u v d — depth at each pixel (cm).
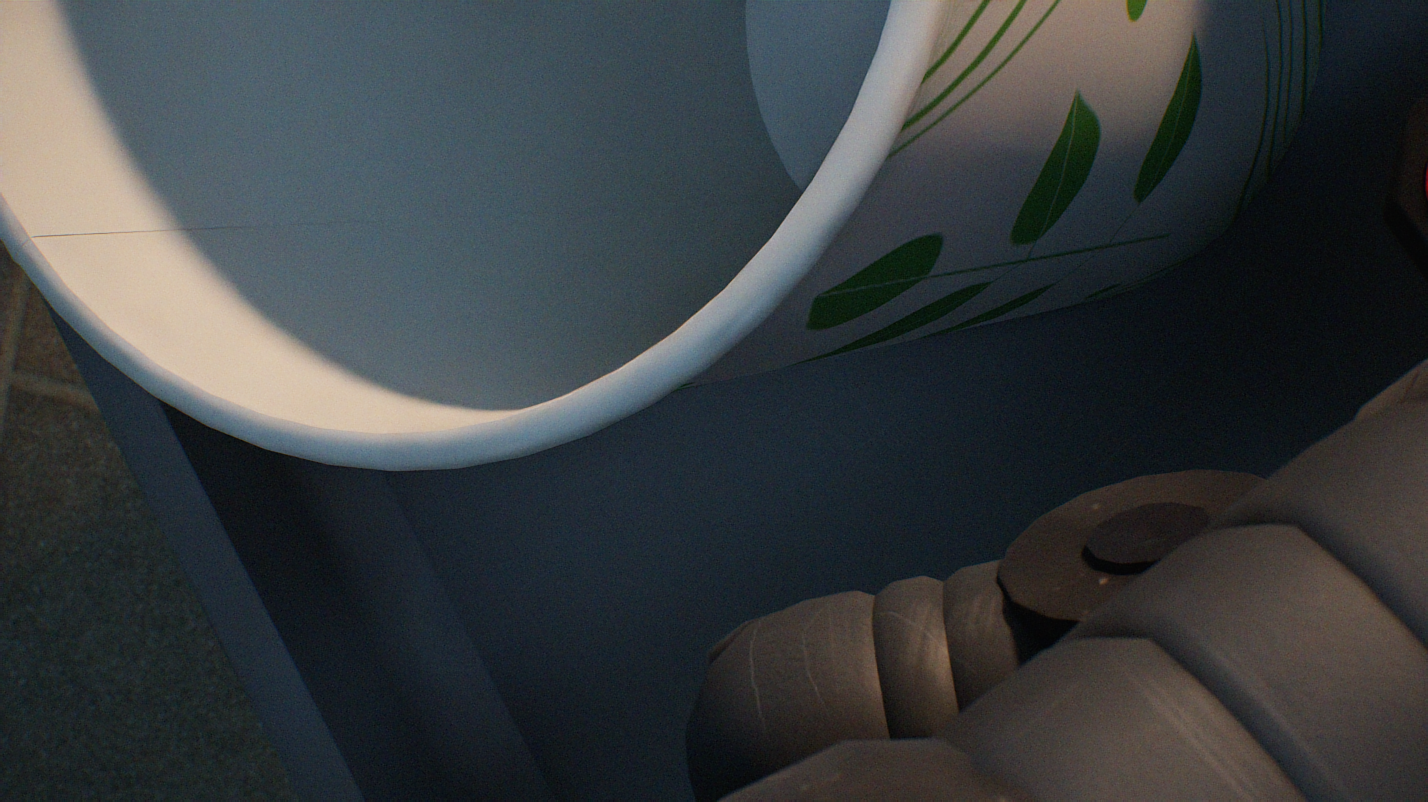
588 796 38.7
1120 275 34.5
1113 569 18.7
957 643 18.7
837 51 37.0
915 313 30.3
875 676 18.8
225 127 30.7
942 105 26.7
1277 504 14.3
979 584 19.0
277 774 142.3
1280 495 14.4
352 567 39.4
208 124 30.6
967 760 13.7
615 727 38.6
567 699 38.8
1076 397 36.5
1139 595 14.2
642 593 38.5
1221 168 34.0
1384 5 35.3
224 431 27.5
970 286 30.6
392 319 30.3
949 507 37.1
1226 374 35.9
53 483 146.7
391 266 31.1
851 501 37.5
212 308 28.9
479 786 38.9
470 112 33.5
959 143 27.5
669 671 38.3
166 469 38.3
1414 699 13.8
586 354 31.0
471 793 38.8
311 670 37.9
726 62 37.0
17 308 147.7
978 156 28.0
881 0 36.8
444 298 31.2
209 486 38.3
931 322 31.3
